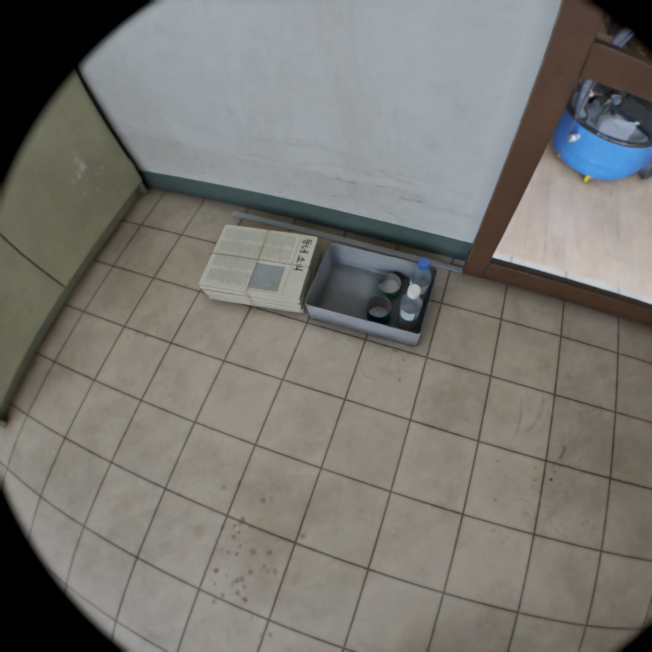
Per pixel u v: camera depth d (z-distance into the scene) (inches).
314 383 40.81
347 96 31.10
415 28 24.06
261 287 41.54
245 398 40.13
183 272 47.12
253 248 43.84
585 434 38.22
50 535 33.29
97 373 41.29
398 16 23.57
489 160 32.75
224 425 38.89
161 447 37.83
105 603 30.85
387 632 30.83
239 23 26.79
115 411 39.39
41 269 39.13
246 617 31.23
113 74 34.21
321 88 31.03
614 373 41.07
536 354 42.14
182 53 30.58
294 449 37.87
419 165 35.91
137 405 39.72
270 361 41.92
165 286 46.26
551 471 36.71
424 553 33.74
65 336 43.36
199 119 38.26
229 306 44.94
